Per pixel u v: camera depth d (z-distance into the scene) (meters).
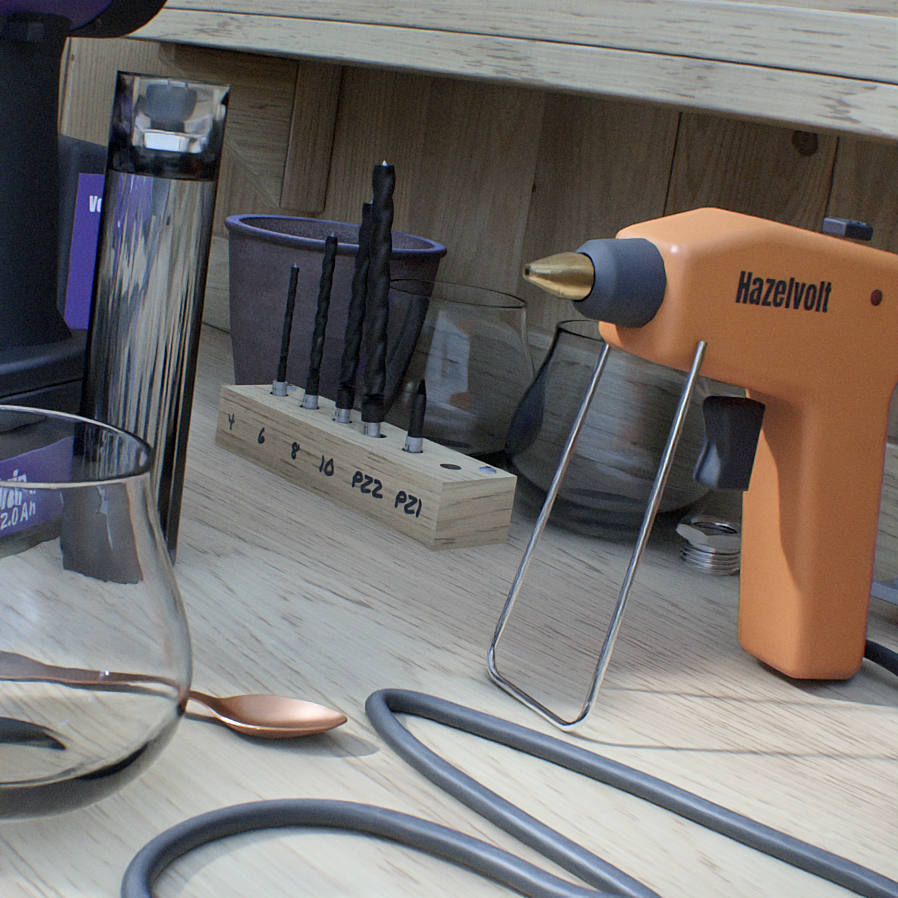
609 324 0.448
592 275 0.421
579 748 0.419
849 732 0.475
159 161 0.489
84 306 0.791
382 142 0.928
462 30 0.650
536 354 0.804
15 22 0.494
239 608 0.508
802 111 0.519
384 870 0.349
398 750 0.410
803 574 0.489
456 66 0.653
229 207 1.059
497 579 0.582
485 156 0.859
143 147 0.488
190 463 0.681
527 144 0.834
